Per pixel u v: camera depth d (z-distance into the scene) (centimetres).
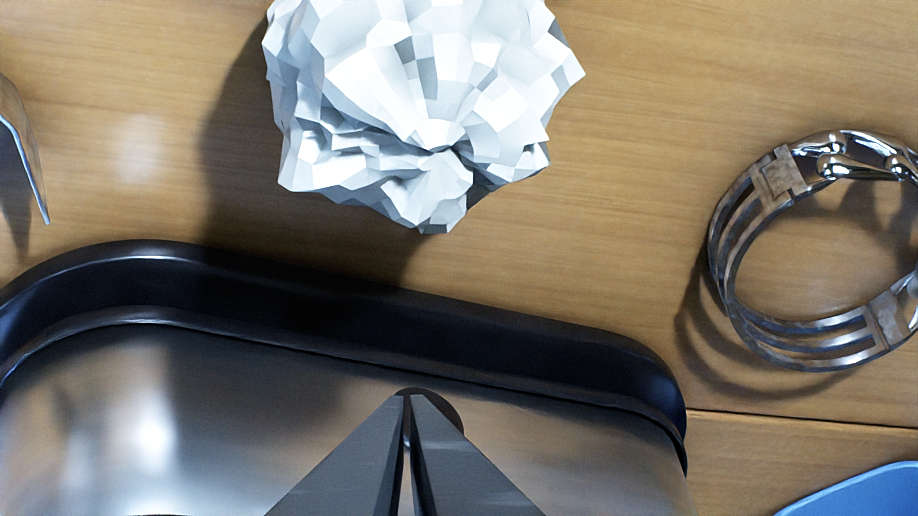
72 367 31.2
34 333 33.2
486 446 33.8
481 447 33.7
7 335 33.1
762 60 32.8
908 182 36.1
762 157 34.5
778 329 38.3
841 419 41.8
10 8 28.5
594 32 31.5
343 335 35.0
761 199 34.0
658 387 38.2
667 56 32.2
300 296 33.9
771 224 36.2
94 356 31.3
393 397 19.4
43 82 29.8
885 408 41.9
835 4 32.1
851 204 36.2
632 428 36.3
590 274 36.2
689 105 33.2
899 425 42.6
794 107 33.8
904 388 41.4
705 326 38.2
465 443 18.2
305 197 33.1
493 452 33.7
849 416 41.8
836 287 38.1
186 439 30.2
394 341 35.4
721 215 35.2
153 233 33.0
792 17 32.1
